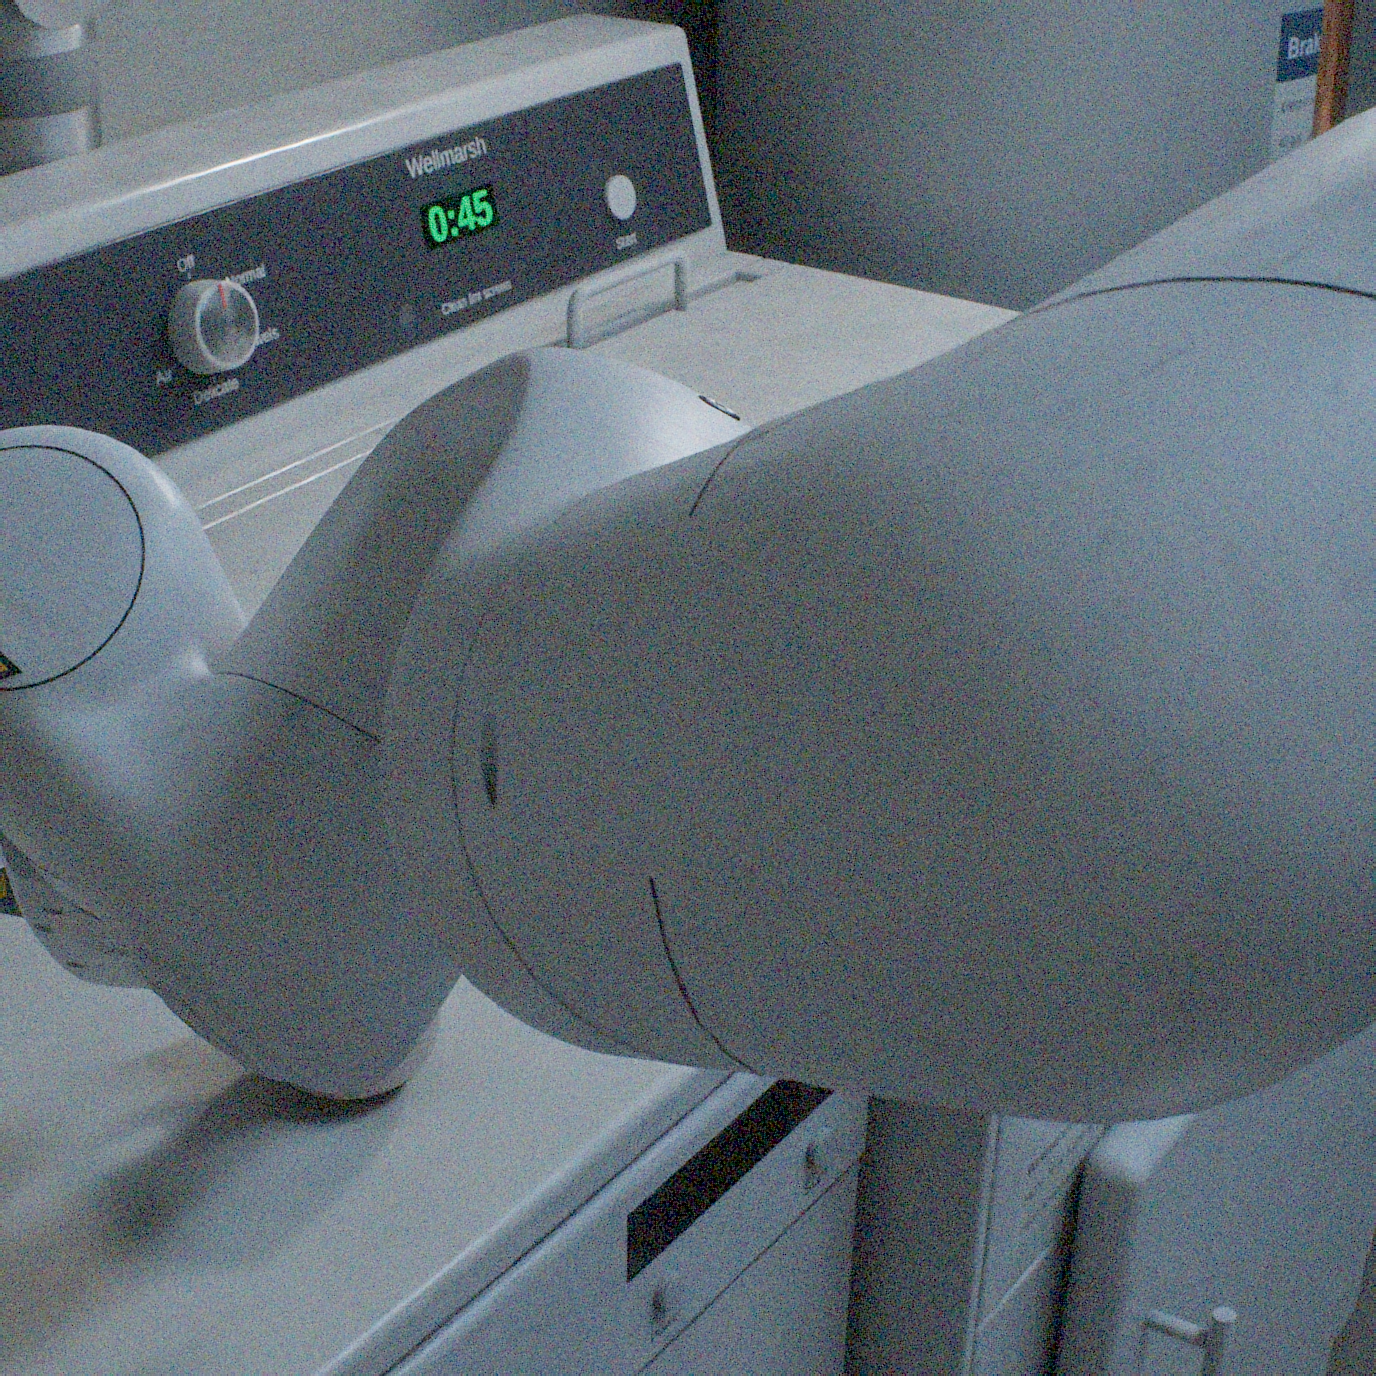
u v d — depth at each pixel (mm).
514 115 1512
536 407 397
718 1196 877
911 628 219
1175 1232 1132
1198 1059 224
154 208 1281
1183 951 215
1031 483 221
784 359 1502
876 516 228
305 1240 749
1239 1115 1171
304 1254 742
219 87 1555
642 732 259
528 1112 812
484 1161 787
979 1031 225
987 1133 969
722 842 246
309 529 1255
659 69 1632
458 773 312
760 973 252
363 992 450
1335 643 216
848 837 224
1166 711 212
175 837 448
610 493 314
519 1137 799
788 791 231
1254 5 1652
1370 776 217
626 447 380
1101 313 239
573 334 1506
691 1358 908
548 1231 784
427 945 459
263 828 446
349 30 1645
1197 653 213
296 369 1369
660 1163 833
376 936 450
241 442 1343
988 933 217
